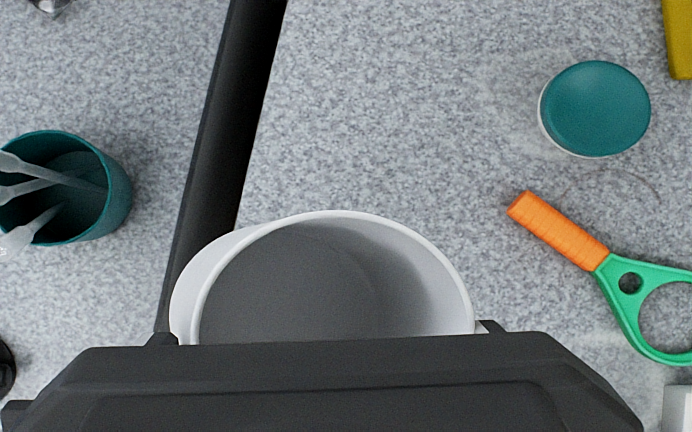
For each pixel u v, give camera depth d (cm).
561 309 55.6
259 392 17.7
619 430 18.1
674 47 55.3
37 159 63.3
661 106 56.4
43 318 65.7
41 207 65.6
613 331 55.7
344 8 55.6
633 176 56.2
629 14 56.5
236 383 17.8
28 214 63.7
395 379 17.8
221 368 18.4
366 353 19.1
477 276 55.4
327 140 55.2
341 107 55.4
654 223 56.1
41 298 65.8
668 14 55.5
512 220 55.6
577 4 56.4
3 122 66.1
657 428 55.7
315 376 17.9
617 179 56.1
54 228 65.6
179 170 66.6
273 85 55.2
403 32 55.7
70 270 65.9
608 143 52.2
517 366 18.0
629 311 54.7
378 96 55.5
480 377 17.8
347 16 55.6
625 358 55.7
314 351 19.3
